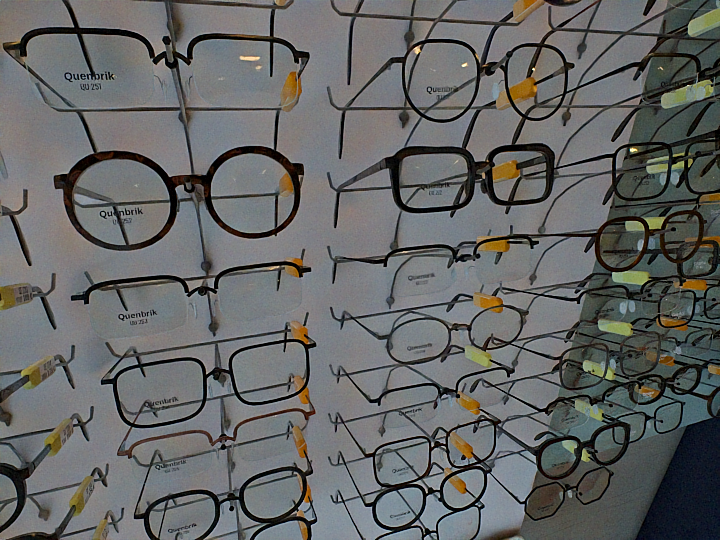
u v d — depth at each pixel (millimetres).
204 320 426
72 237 358
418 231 463
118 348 410
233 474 519
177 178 240
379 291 479
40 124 321
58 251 359
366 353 509
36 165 330
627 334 502
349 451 567
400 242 462
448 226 473
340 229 433
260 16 337
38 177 334
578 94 458
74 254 364
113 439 448
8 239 344
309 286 448
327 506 597
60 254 361
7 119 313
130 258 380
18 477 285
